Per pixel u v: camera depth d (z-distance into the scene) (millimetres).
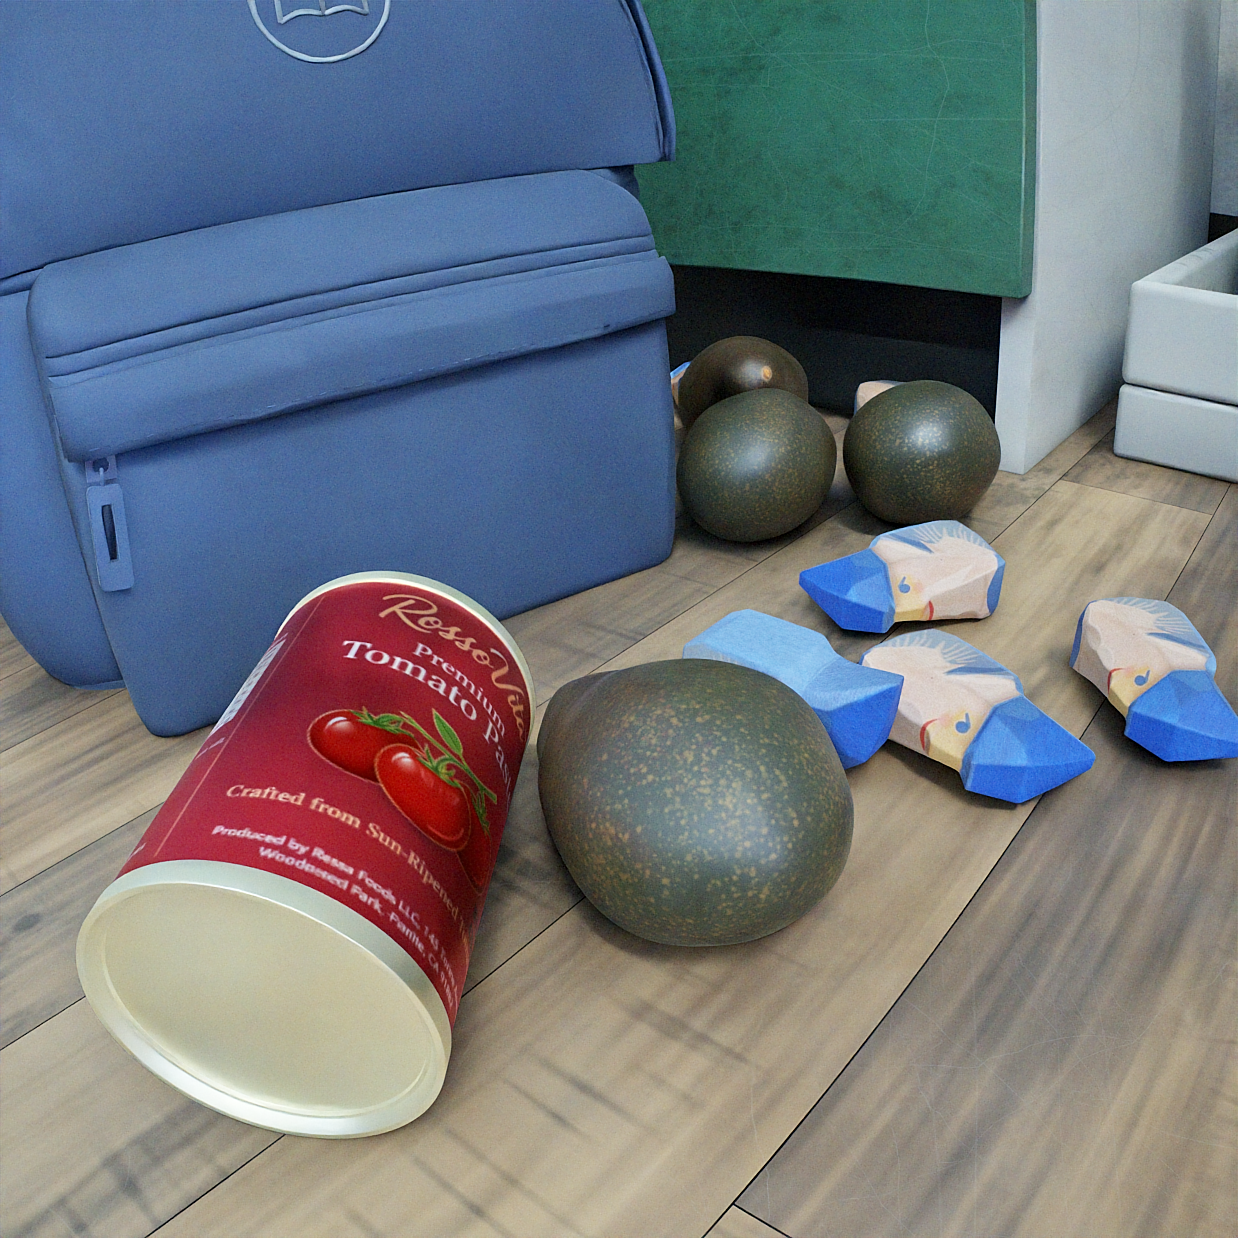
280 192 323
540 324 344
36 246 286
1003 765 259
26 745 333
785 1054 206
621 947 238
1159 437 487
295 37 302
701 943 210
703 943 210
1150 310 463
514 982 231
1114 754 287
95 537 288
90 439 274
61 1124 194
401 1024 176
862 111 443
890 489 403
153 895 166
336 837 175
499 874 264
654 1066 207
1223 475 471
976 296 511
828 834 203
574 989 228
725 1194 178
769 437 392
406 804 192
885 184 453
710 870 196
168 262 290
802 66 452
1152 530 425
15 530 321
